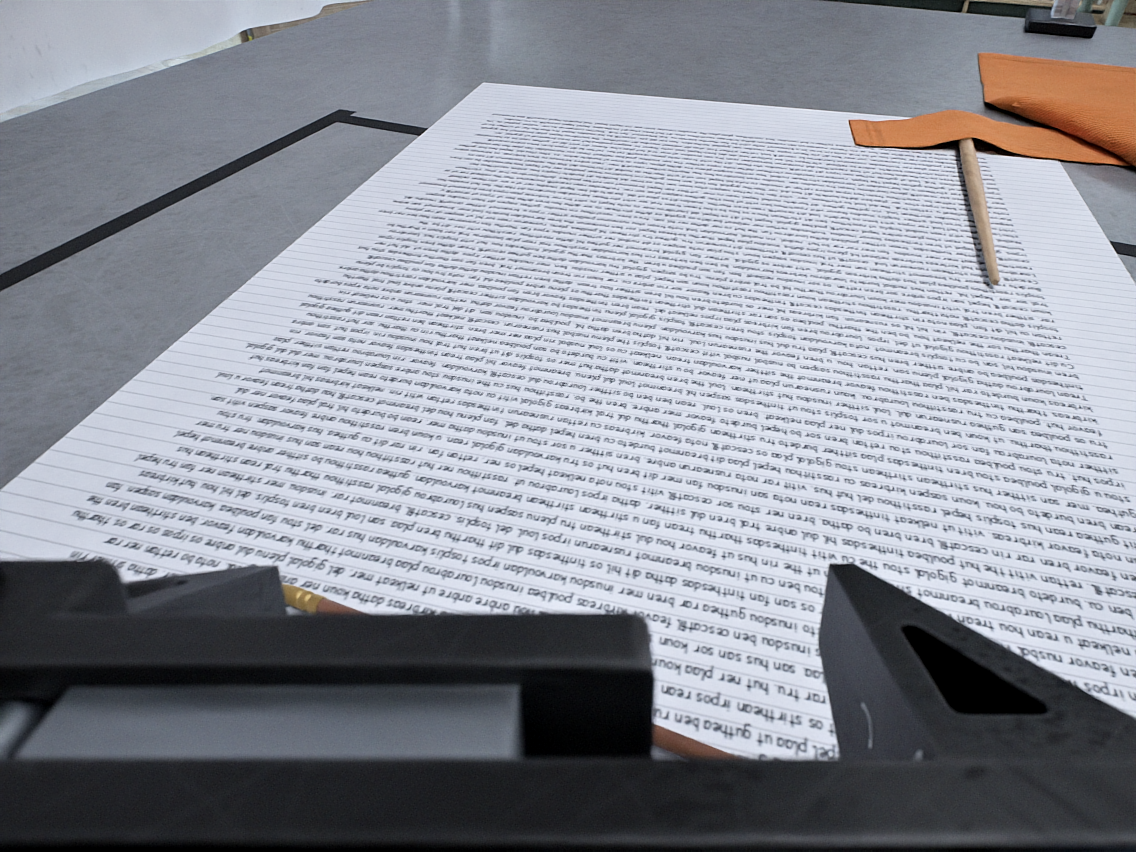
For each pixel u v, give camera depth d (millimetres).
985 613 230
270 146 527
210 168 497
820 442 290
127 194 464
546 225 432
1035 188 476
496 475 275
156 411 302
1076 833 53
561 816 54
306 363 328
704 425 297
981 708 105
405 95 616
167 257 402
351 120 568
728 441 290
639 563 244
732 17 833
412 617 74
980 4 4728
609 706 70
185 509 261
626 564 244
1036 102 559
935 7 4816
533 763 59
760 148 527
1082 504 265
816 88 636
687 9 862
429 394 311
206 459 281
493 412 303
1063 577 240
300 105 596
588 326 351
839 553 247
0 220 436
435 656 69
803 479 274
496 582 238
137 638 72
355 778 58
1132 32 789
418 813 55
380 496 266
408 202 456
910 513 261
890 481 273
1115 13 3100
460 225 432
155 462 279
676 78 656
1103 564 244
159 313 360
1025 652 219
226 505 263
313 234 422
